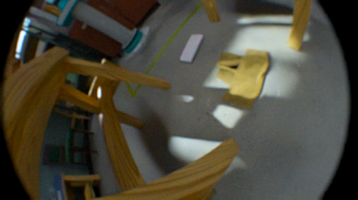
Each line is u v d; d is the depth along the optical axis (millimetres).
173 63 633
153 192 98
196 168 162
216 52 471
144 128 650
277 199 164
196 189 123
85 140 1641
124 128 808
